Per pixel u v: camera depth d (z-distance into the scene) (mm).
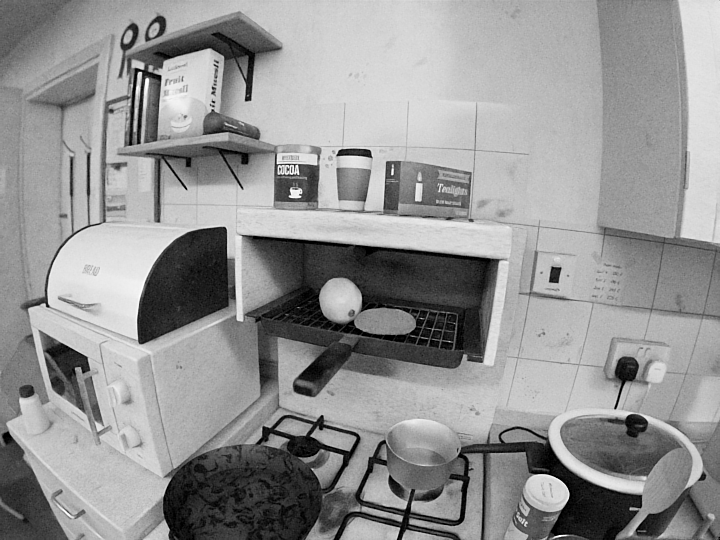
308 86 815
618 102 518
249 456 612
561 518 417
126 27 997
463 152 719
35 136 1428
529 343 738
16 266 1470
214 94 780
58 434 579
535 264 683
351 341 508
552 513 373
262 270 632
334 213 502
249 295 599
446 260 691
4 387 769
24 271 1509
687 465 233
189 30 676
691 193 321
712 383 581
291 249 731
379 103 759
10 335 1443
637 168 459
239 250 564
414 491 573
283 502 527
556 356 720
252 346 800
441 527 524
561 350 714
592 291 670
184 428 584
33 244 1526
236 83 878
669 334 616
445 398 740
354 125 787
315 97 814
